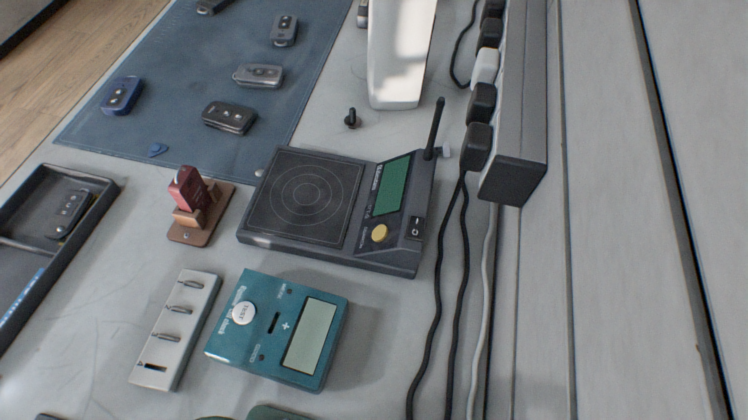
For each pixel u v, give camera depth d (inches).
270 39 24.66
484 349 15.42
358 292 16.54
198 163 19.85
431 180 16.43
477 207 18.95
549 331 10.52
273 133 21.04
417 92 21.33
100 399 14.18
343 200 17.66
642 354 6.64
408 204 15.78
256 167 19.80
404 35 18.25
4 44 74.28
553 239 11.65
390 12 17.26
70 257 16.83
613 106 9.68
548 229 12.23
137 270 16.83
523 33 17.54
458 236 18.08
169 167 19.70
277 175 18.32
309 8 27.25
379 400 14.38
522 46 17.04
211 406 14.14
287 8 27.19
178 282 15.93
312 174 18.39
